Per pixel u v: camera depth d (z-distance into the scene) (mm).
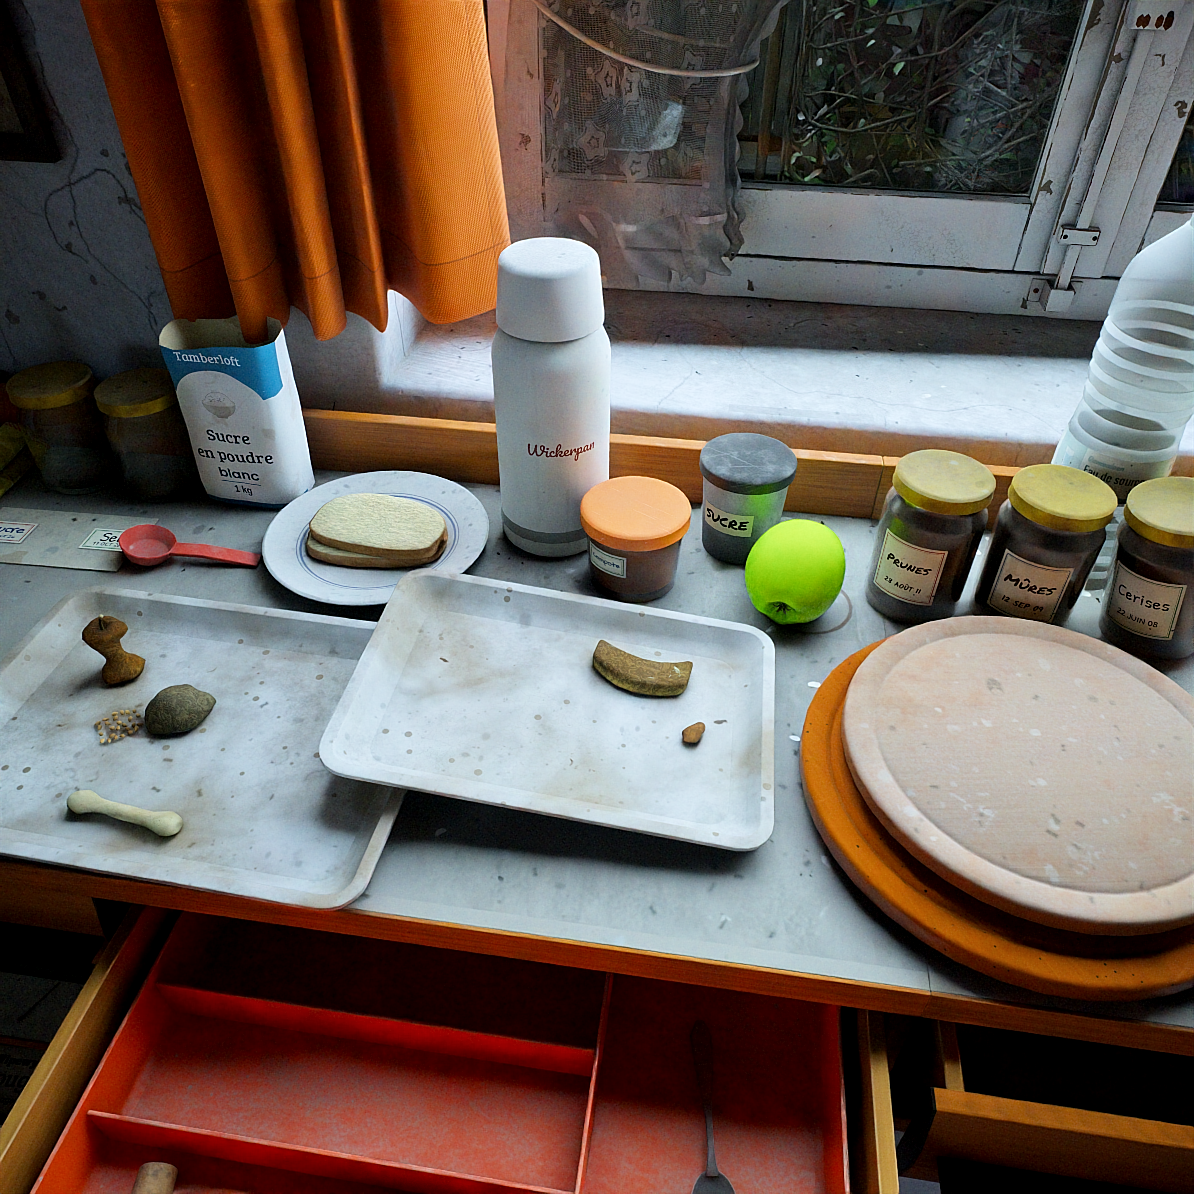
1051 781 597
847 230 1056
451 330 1050
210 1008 638
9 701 702
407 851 613
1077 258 1018
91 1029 586
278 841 615
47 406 855
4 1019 958
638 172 993
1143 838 565
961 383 965
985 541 875
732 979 563
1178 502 698
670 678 704
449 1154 584
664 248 1057
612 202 1034
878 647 691
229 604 765
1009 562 733
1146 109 929
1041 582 725
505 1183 538
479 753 649
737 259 1095
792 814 638
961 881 548
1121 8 891
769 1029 645
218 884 569
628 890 593
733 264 1099
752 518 805
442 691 689
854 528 889
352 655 746
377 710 666
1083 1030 542
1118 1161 523
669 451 884
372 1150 586
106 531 871
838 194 1034
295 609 794
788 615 759
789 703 716
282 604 799
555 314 705
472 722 670
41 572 829
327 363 943
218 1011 639
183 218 806
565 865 606
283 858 605
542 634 745
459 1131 594
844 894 592
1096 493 713
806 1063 628
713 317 1081
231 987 665
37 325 965
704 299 1120
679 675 707
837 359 1003
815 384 962
